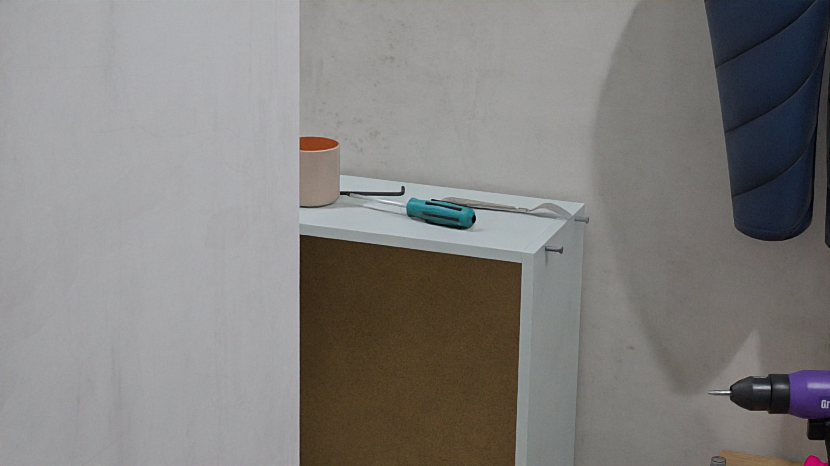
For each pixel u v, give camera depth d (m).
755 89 2.471
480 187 2.828
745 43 2.452
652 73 2.695
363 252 2.900
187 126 1.467
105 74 1.340
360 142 2.873
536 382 2.634
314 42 2.855
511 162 2.801
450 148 2.827
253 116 1.576
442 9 2.774
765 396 2.456
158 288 1.454
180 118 1.455
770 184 2.522
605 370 2.839
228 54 1.519
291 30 1.627
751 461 2.755
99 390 1.386
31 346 1.290
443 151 2.832
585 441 2.881
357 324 2.936
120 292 1.398
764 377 2.469
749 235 2.575
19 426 1.287
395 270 2.890
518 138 2.788
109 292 1.382
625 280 2.791
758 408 2.465
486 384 2.890
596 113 2.738
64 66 1.287
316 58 2.860
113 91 1.353
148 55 1.395
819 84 2.496
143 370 1.446
